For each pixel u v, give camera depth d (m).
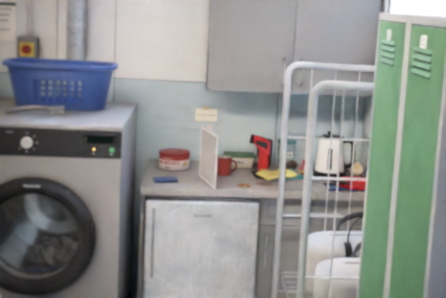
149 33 3.990
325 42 3.826
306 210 2.129
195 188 3.526
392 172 1.791
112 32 3.963
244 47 3.772
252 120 4.142
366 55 3.867
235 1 3.730
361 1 3.819
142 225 3.558
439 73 1.471
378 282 1.880
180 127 4.092
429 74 1.532
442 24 1.466
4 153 3.112
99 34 3.955
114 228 3.231
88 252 3.137
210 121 4.110
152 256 3.503
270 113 4.150
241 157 3.984
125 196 3.452
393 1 3.676
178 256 3.565
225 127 4.127
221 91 4.093
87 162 3.170
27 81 3.428
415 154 1.609
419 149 1.582
